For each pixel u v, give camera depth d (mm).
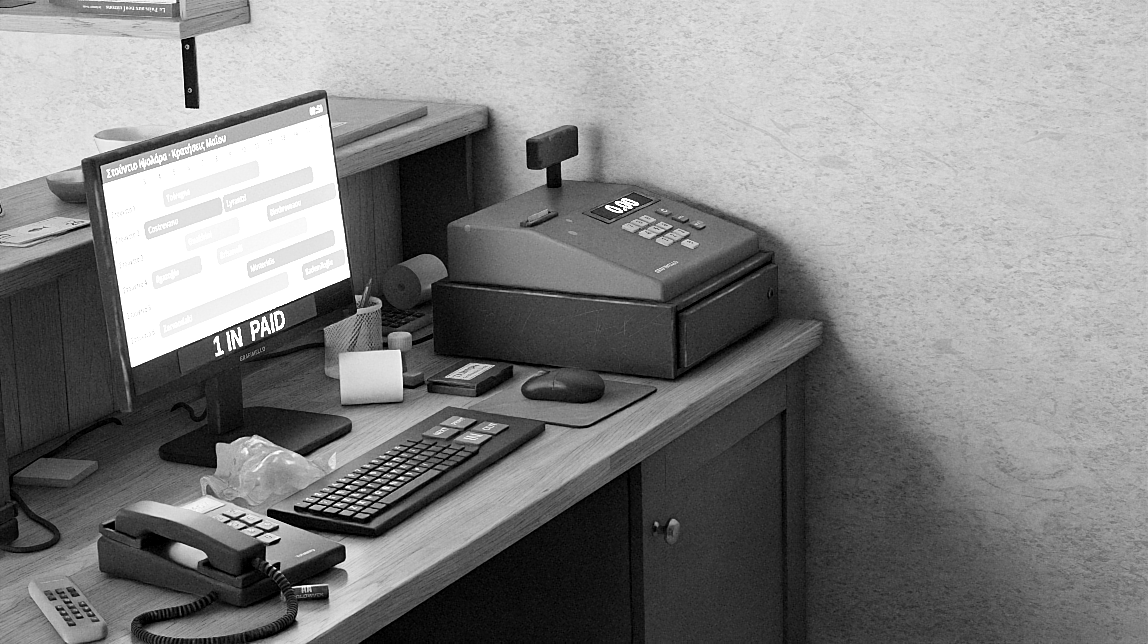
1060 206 3596
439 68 3994
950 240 3681
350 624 2682
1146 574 3664
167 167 3100
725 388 3495
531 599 3449
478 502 3028
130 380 3035
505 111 3959
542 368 3583
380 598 2733
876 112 3687
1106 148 3547
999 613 3780
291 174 3330
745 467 3654
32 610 2720
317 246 3380
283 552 2792
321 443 3255
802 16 3704
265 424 3315
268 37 4122
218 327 3187
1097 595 3705
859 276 3757
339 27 4058
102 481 3142
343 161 3610
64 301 3311
